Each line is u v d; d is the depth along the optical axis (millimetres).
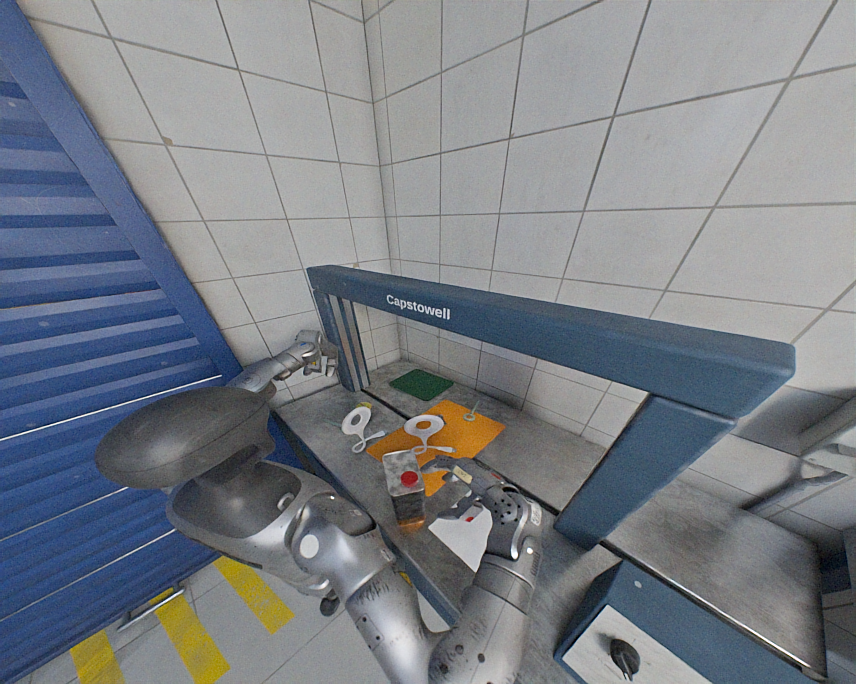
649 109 449
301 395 1127
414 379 1151
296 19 618
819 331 443
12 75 436
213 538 327
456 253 851
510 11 502
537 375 871
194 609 1004
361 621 260
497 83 569
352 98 755
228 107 616
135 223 556
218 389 305
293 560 338
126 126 542
